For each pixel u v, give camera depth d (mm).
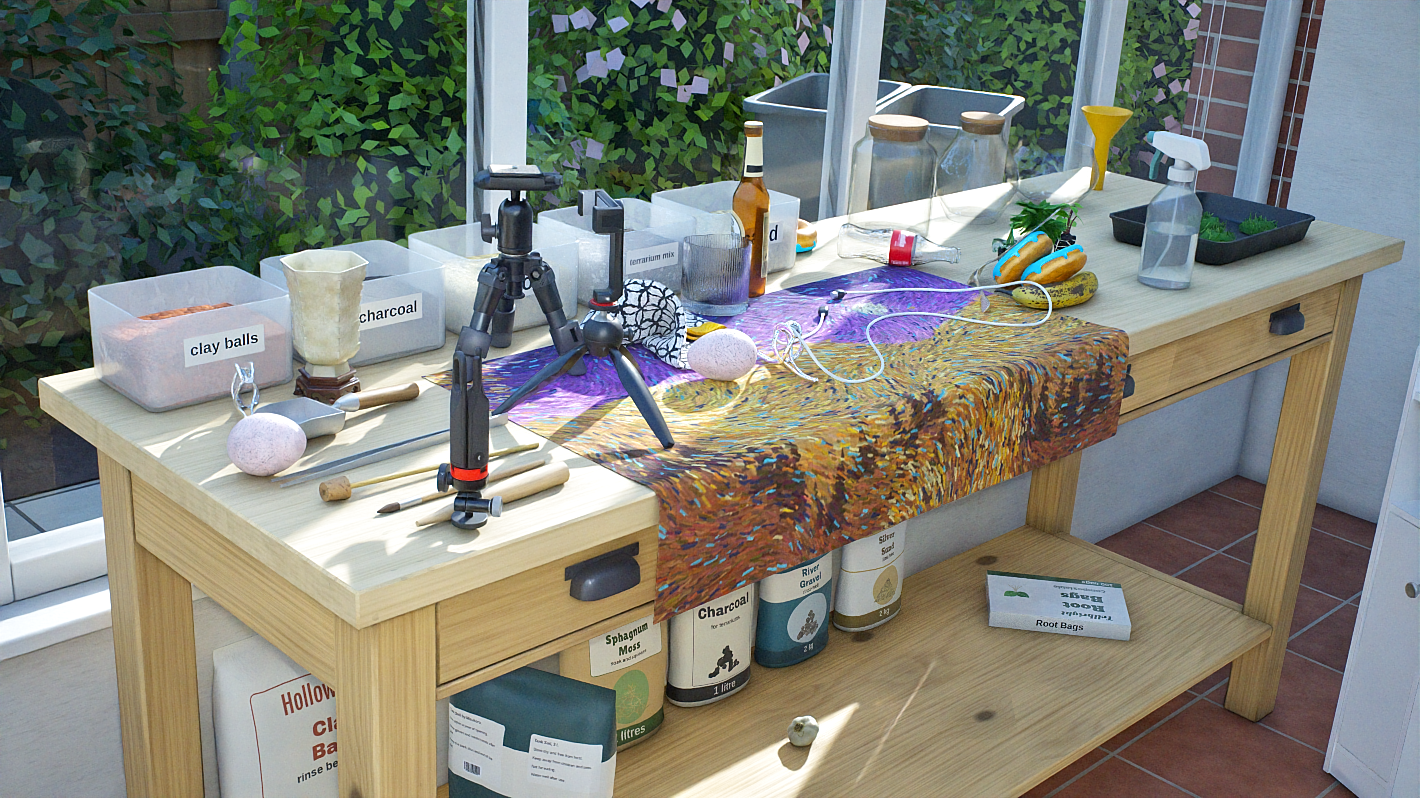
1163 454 3704
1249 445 3979
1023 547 3088
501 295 1770
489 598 1475
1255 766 2781
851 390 1817
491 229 1767
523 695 1944
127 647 1796
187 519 1624
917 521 3061
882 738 2431
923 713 2505
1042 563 3027
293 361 1807
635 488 1532
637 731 2365
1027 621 2771
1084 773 2731
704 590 1610
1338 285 2610
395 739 1438
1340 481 3826
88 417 1634
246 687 1850
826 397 1791
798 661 2620
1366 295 3685
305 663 1502
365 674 1409
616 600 1598
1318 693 3027
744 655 2519
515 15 2120
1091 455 3465
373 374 1782
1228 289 2300
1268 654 2864
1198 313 2199
